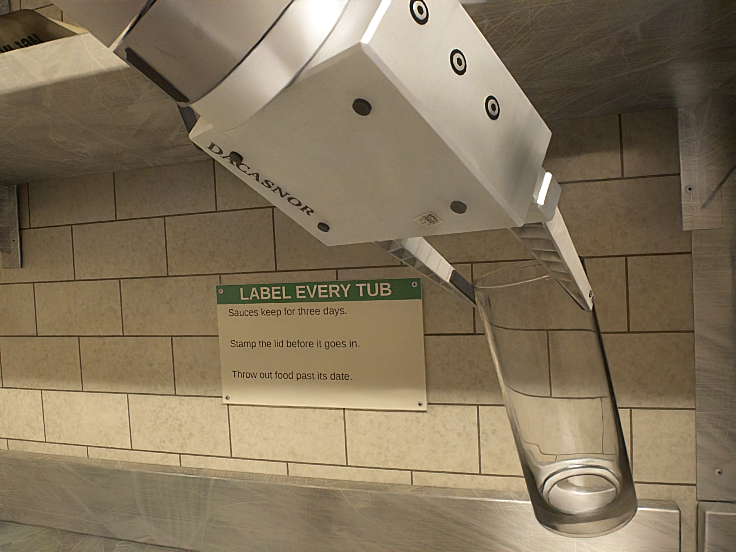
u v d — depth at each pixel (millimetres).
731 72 403
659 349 526
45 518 729
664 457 528
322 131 186
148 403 703
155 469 677
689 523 523
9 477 746
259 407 656
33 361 759
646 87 437
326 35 164
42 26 389
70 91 376
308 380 631
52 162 614
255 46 157
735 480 507
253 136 207
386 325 601
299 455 643
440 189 190
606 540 520
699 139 496
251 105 170
